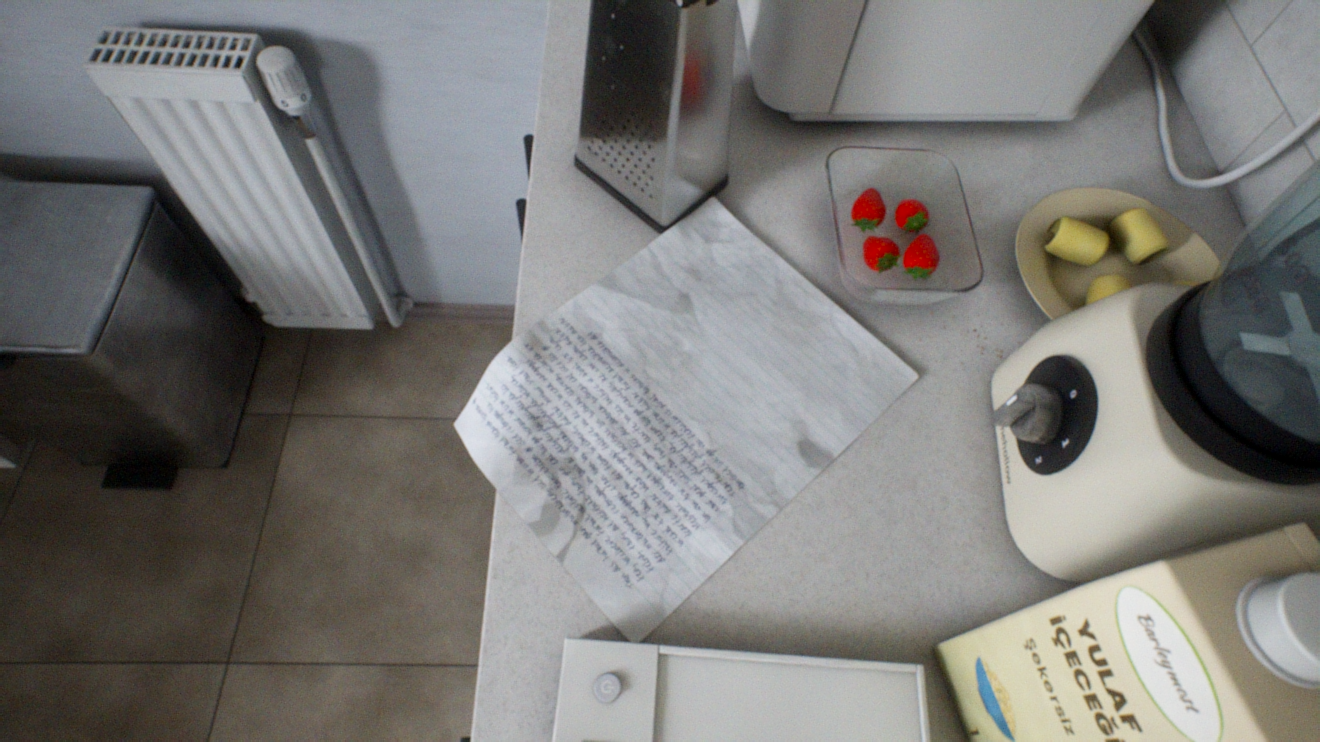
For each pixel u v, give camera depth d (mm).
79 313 1038
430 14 961
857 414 538
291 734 1206
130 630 1266
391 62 1026
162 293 1186
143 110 965
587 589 469
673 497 500
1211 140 688
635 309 570
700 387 541
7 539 1325
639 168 573
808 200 633
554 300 570
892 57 600
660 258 592
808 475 514
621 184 603
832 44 584
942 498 512
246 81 925
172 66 912
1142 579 283
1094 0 567
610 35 506
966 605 478
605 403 531
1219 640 261
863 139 671
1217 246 636
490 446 514
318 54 1014
